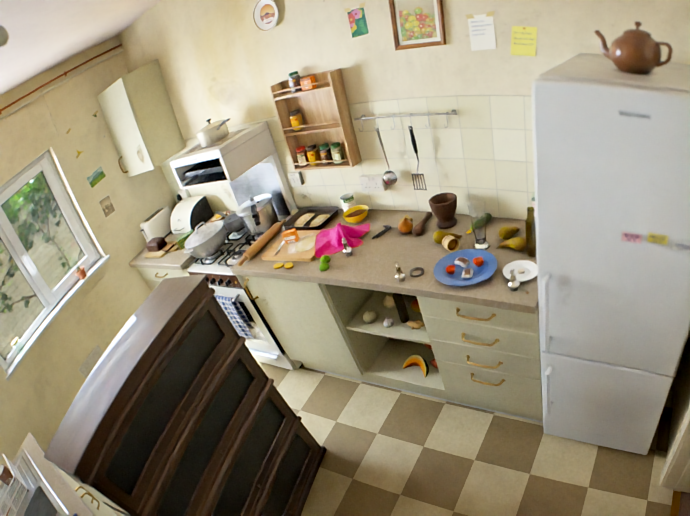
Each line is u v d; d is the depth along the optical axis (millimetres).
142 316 1095
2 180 808
